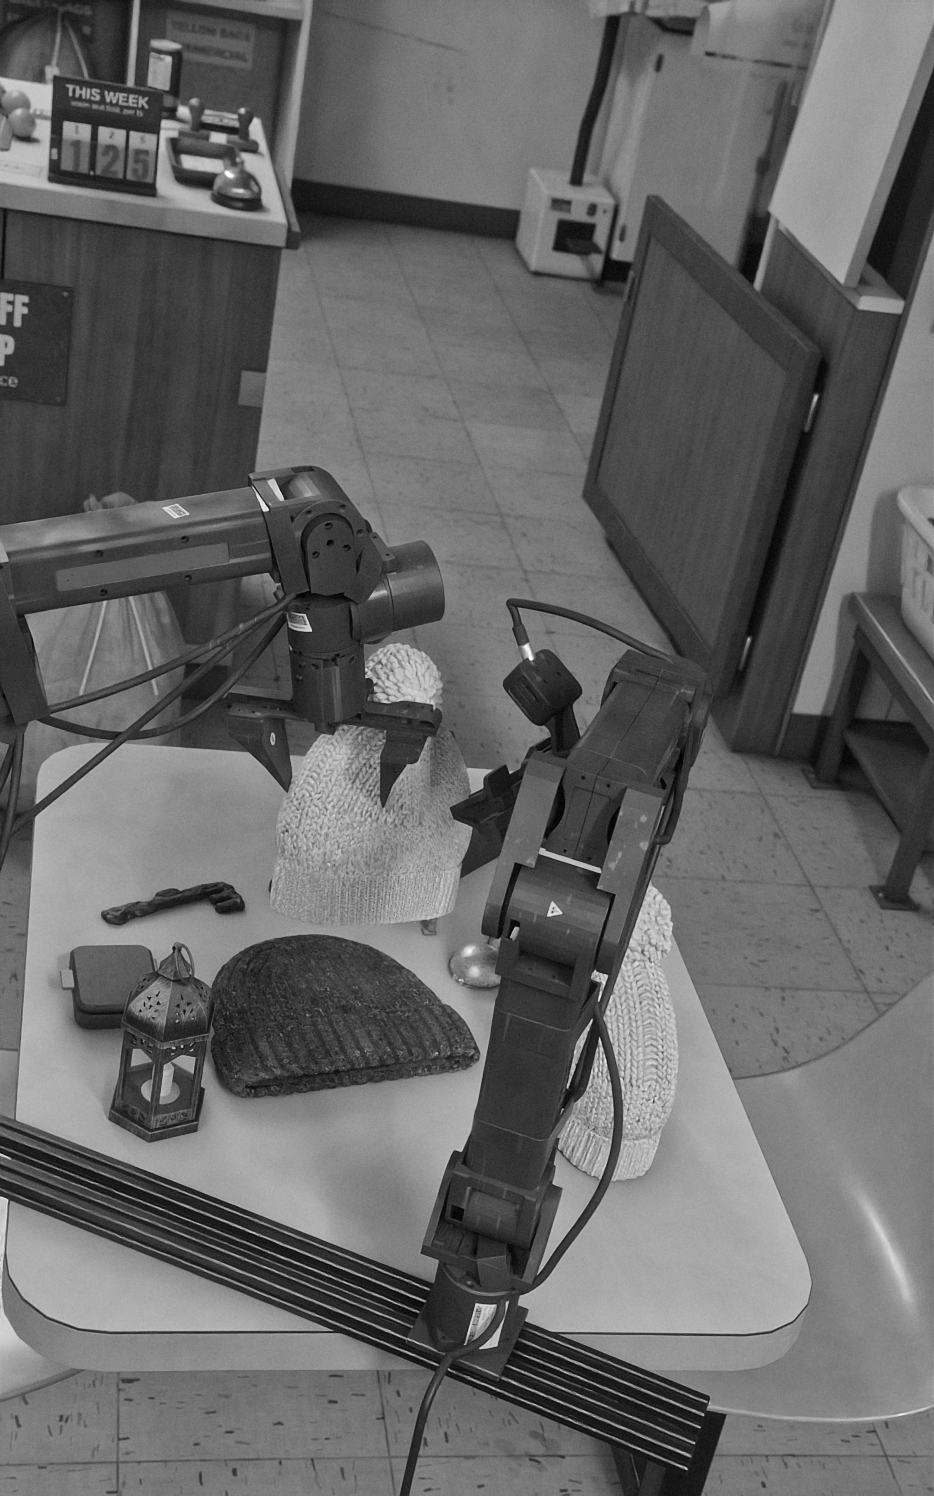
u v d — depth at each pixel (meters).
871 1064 2.131
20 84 3.626
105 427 3.338
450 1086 1.665
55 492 3.383
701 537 3.959
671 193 6.429
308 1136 1.580
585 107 6.673
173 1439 2.224
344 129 6.582
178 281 3.232
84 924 1.771
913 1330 1.917
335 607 1.433
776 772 3.833
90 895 1.811
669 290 4.178
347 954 1.770
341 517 1.400
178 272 3.225
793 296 3.721
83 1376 2.278
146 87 3.587
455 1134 1.614
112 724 3.100
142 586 1.371
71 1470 2.168
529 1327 1.418
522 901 1.185
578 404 5.498
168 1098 1.560
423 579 1.454
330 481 1.419
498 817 1.462
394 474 4.812
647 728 1.290
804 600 3.724
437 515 4.639
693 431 4.021
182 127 3.509
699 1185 1.614
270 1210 1.502
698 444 3.993
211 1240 1.436
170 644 3.201
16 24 6.032
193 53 6.379
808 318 3.638
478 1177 1.327
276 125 6.519
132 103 3.114
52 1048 1.619
